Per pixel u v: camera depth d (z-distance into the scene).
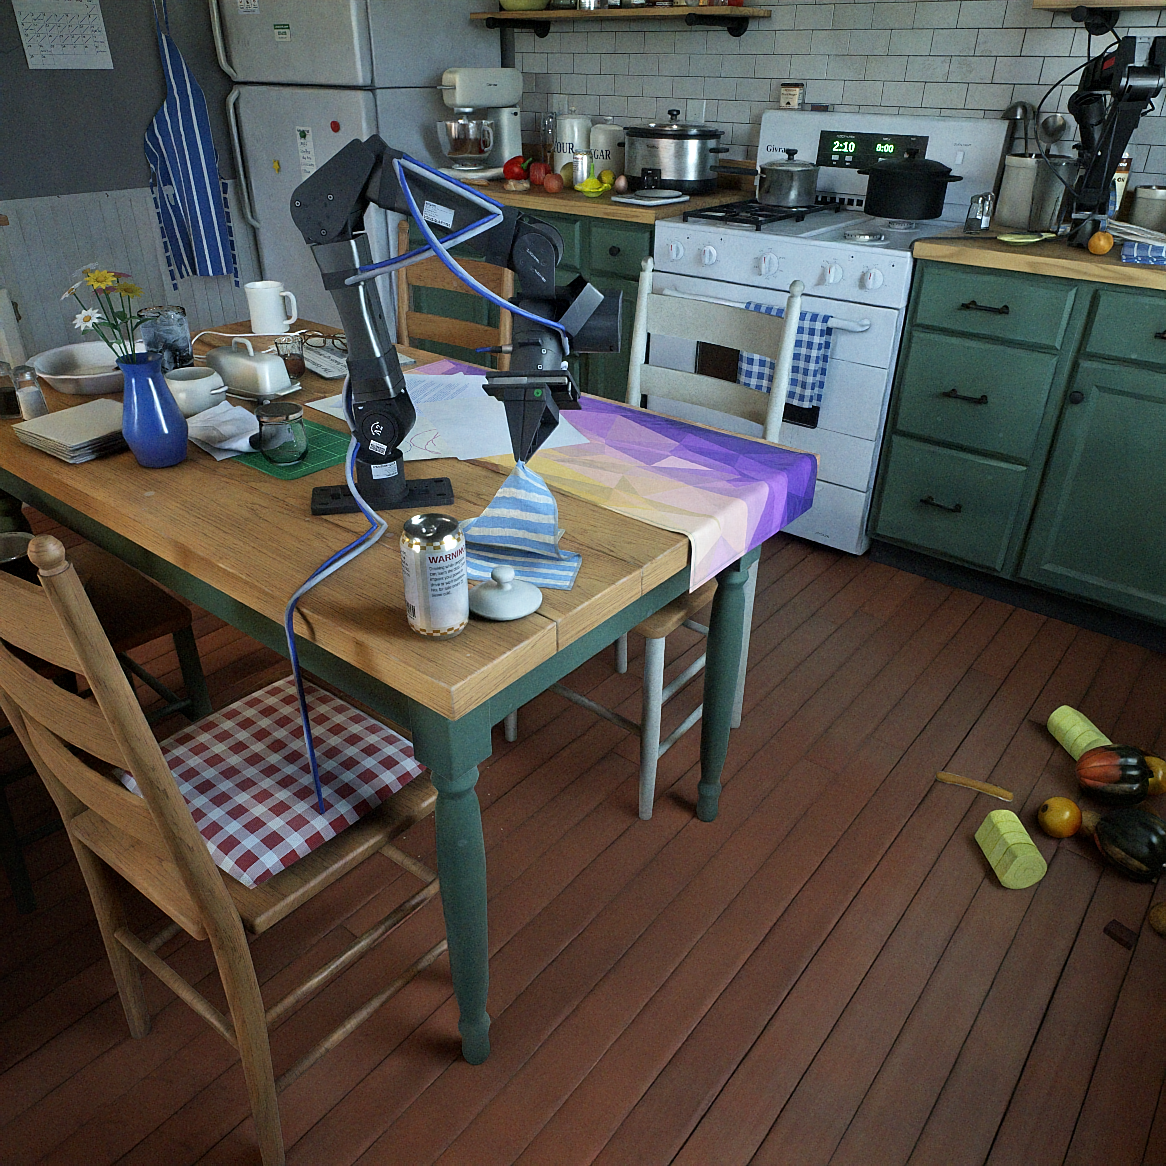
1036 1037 1.421
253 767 1.206
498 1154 1.247
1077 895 1.647
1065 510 2.278
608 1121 1.287
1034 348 2.190
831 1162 1.242
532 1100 1.312
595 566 1.107
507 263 1.067
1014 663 2.283
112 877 1.252
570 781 1.892
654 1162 1.240
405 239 2.162
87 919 1.578
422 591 0.925
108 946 1.293
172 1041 1.385
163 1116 1.287
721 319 1.737
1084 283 2.074
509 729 1.981
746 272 2.542
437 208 1.042
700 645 2.339
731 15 2.788
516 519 1.068
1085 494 2.235
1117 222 2.250
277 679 1.426
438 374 1.769
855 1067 1.360
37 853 1.707
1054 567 2.346
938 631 2.408
